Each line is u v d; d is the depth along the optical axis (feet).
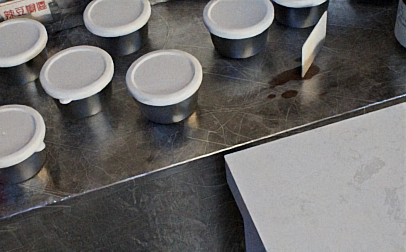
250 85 2.180
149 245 2.275
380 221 1.624
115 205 2.076
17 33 2.316
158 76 2.064
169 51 2.137
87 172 2.000
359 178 1.724
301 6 2.250
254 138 2.013
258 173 1.777
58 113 2.200
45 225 2.045
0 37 2.312
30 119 1.999
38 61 2.294
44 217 2.018
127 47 2.336
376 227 1.614
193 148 2.015
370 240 1.590
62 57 2.191
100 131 2.116
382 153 1.773
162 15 2.511
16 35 2.309
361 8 2.392
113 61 2.355
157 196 2.105
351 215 1.647
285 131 2.020
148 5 2.332
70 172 2.009
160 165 1.984
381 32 2.285
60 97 2.070
